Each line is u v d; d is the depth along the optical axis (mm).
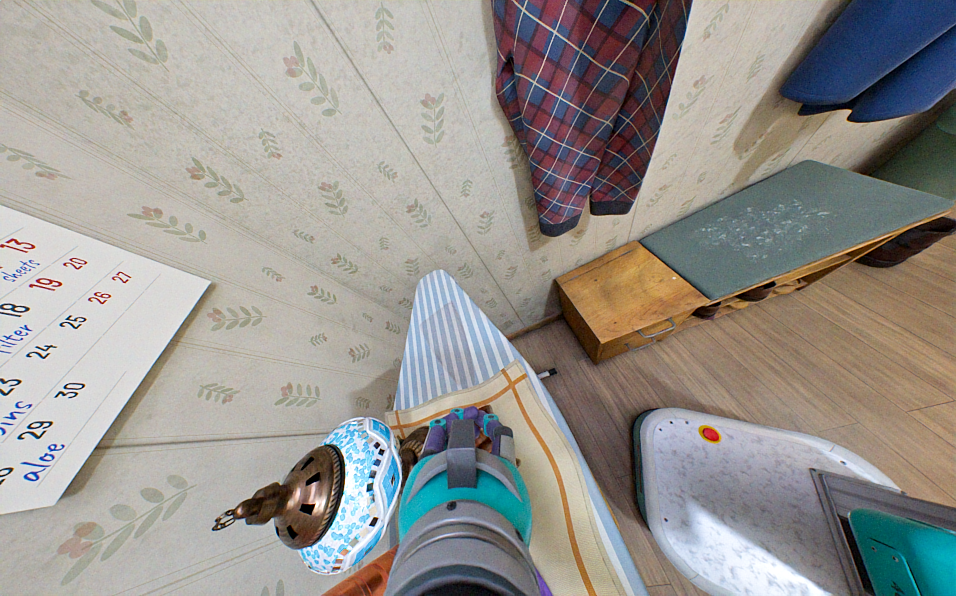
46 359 212
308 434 386
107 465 219
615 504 801
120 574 201
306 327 478
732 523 539
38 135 278
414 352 503
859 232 537
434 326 512
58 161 282
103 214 295
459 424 125
